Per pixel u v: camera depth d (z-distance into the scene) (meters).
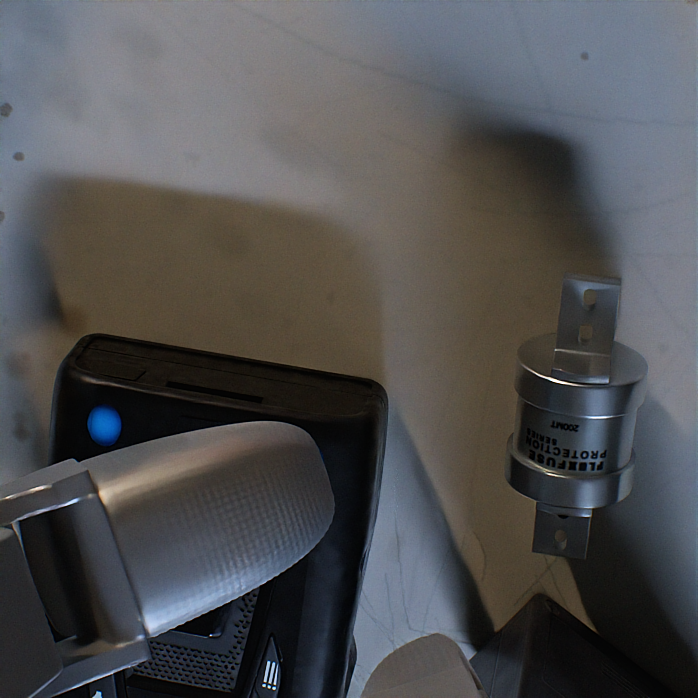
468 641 0.453
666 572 0.436
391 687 0.212
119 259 0.429
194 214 0.422
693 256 0.406
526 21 0.392
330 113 0.407
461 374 0.426
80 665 0.236
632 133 0.397
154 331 0.435
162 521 0.237
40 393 0.446
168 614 0.239
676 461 0.425
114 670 0.238
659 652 0.445
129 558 0.236
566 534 0.437
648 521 0.432
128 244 0.428
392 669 0.219
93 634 0.246
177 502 0.238
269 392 0.418
